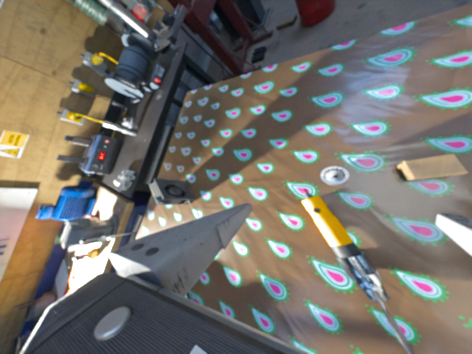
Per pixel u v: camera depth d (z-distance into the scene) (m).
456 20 0.281
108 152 1.021
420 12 1.037
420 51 0.300
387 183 0.282
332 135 0.353
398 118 0.295
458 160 0.216
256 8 1.724
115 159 1.053
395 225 0.265
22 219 1.008
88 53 1.057
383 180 0.286
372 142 0.309
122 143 1.071
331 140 0.351
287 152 0.403
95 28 1.092
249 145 0.477
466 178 0.235
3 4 0.821
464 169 0.212
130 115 1.120
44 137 1.024
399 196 0.270
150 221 0.685
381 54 0.335
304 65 0.435
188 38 1.855
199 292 0.455
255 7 1.709
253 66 1.708
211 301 0.427
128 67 0.809
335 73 0.381
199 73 1.025
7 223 0.966
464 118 0.249
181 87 1.689
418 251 0.244
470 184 0.231
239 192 0.458
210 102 0.640
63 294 1.023
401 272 0.249
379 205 0.282
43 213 0.938
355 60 0.362
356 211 0.298
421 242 0.245
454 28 0.280
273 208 0.390
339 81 0.371
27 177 1.007
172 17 0.988
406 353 0.228
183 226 0.080
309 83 0.414
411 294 0.238
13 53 0.874
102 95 1.197
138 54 0.824
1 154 0.914
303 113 0.403
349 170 0.319
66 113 1.040
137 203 1.105
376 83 0.328
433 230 0.241
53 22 0.953
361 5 1.269
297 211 0.357
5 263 0.995
